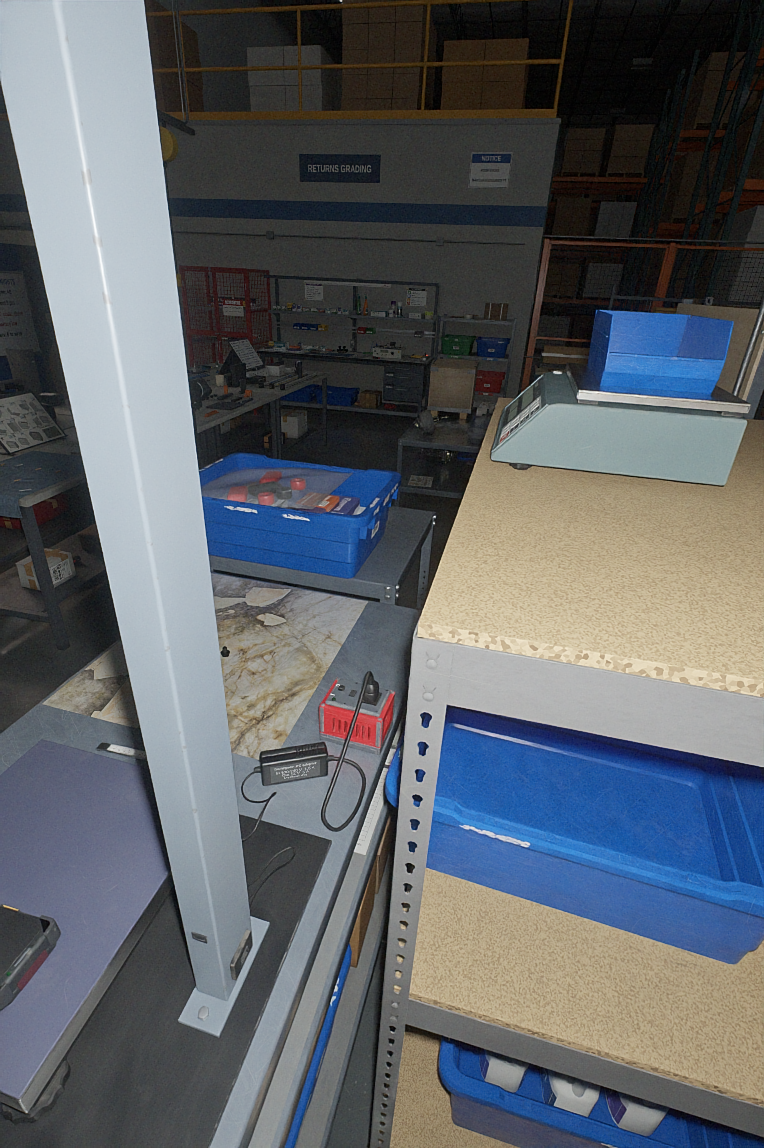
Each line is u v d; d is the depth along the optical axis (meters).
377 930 1.446
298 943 0.691
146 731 0.439
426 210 7.166
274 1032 0.608
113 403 0.313
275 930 0.696
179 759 0.444
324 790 0.900
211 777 0.489
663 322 1.053
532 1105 1.000
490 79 6.788
